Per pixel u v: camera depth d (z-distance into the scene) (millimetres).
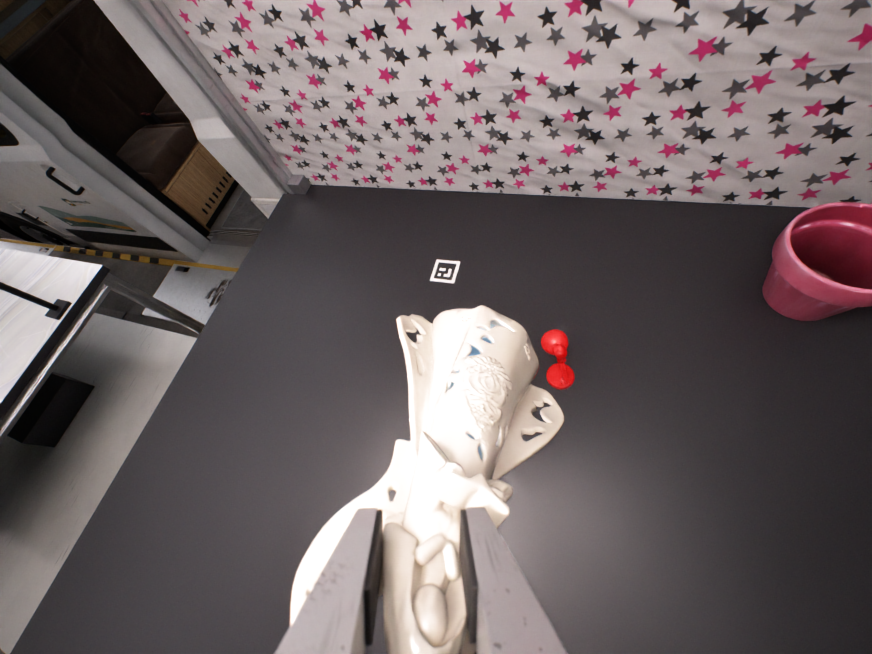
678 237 660
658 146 610
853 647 398
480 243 769
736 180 621
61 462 1581
